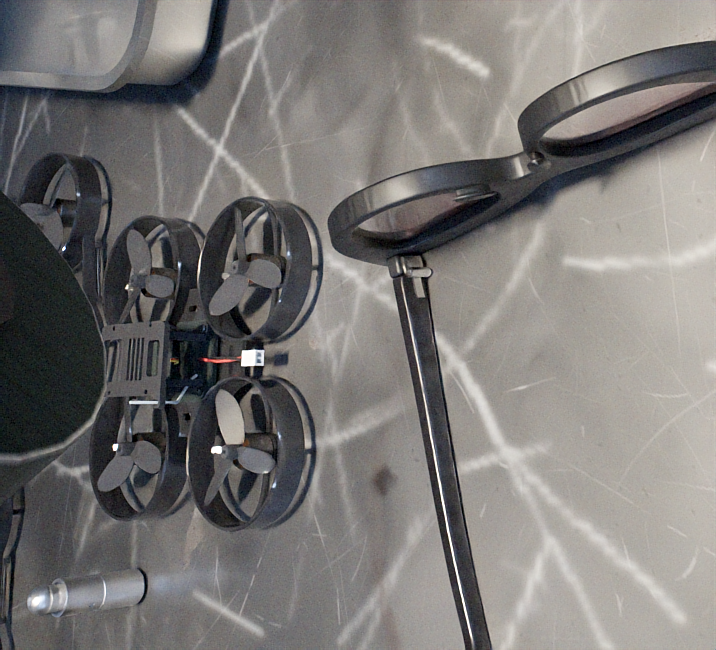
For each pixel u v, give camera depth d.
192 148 0.410
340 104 0.361
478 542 0.299
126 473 0.384
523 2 0.318
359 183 0.350
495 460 0.299
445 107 0.331
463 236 0.319
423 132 0.335
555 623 0.280
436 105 0.334
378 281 0.338
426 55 0.339
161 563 0.384
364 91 0.355
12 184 0.490
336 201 0.356
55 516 0.429
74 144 0.463
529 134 0.249
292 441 0.337
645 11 0.290
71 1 0.479
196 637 0.366
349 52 0.362
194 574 0.372
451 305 0.318
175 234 0.385
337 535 0.333
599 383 0.282
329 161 0.361
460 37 0.331
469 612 0.290
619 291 0.282
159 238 0.414
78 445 0.427
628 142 0.273
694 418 0.264
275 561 0.348
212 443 0.367
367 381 0.335
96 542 0.410
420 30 0.343
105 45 0.456
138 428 0.405
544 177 0.283
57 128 0.473
